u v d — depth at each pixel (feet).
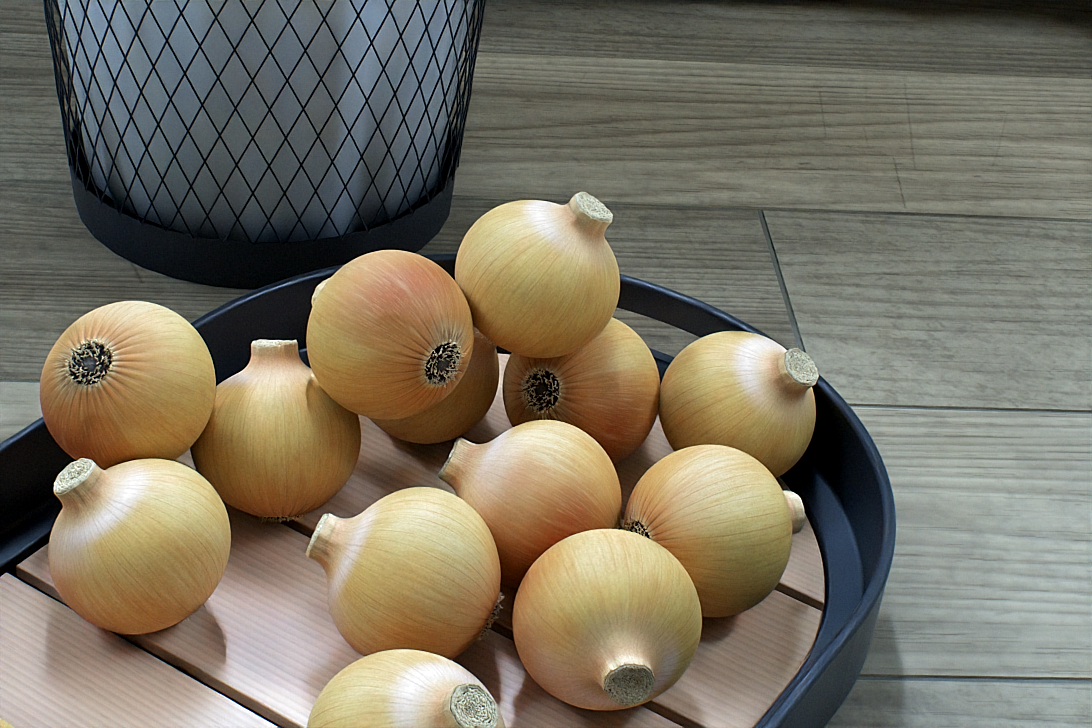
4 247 3.409
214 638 2.519
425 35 3.226
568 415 2.742
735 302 3.412
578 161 3.805
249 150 3.205
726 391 2.732
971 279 3.530
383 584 2.364
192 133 3.201
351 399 2.584
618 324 2.814
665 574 2.370
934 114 4.079
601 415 2.741
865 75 4.215
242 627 2.540
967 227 3.689
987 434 3.128
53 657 2.471
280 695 2.441
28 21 4.172
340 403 2.616
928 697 2.612
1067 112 4.129
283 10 3.026
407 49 3.203
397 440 2.899
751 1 4.506
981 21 4.498
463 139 3.851
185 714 2.403
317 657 2.502
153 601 2.403
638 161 3.821
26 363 3.122
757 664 2.543
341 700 2.165
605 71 4.148
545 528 2.500
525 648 2.381
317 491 2.636
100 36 3.182
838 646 2.377
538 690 2.478
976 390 3.232
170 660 2.500
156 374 2.510
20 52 4.046
